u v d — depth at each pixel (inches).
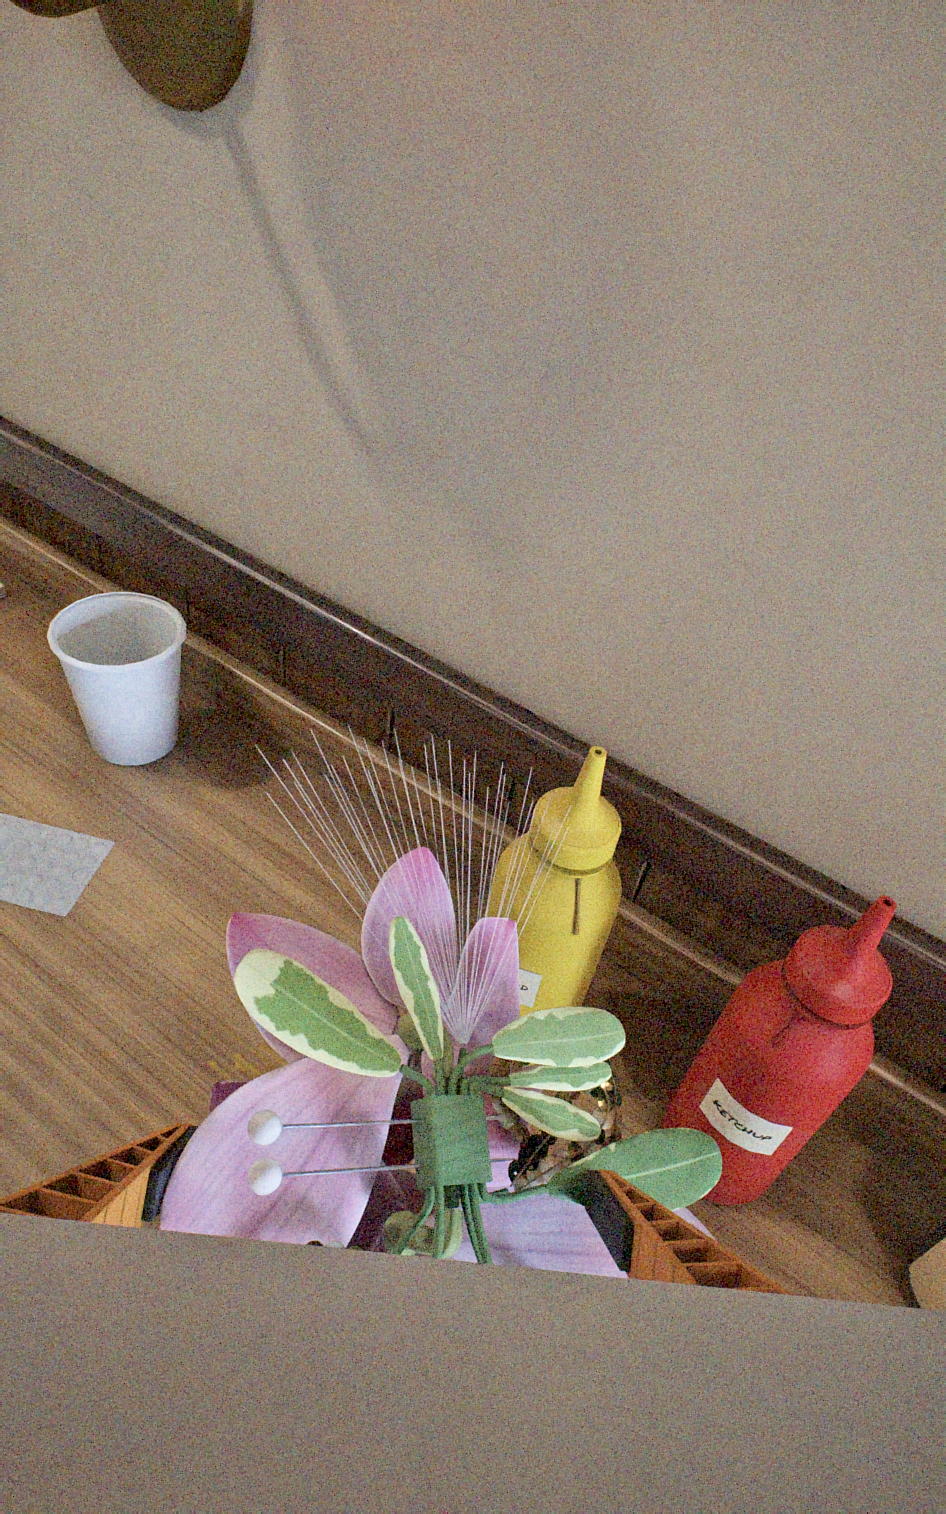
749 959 20.72
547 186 14.59
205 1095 18.32
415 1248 7.05
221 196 18.37
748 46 12.17
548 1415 2.05
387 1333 2.34
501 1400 2.09
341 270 17.63
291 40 15.83
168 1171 6.41
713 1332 2.59
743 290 13.72
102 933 20.61
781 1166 17.09
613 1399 2.16
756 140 12.65
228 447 22.03
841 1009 14.01
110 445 24.69
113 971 19.98
